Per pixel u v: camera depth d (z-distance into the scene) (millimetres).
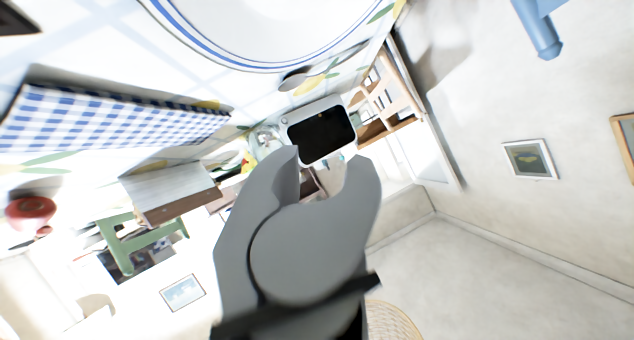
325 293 61
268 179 100
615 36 731
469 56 1276
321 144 488
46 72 128
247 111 340
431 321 1508
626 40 714
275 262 66
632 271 1045
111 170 293
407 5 1512
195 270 2670
